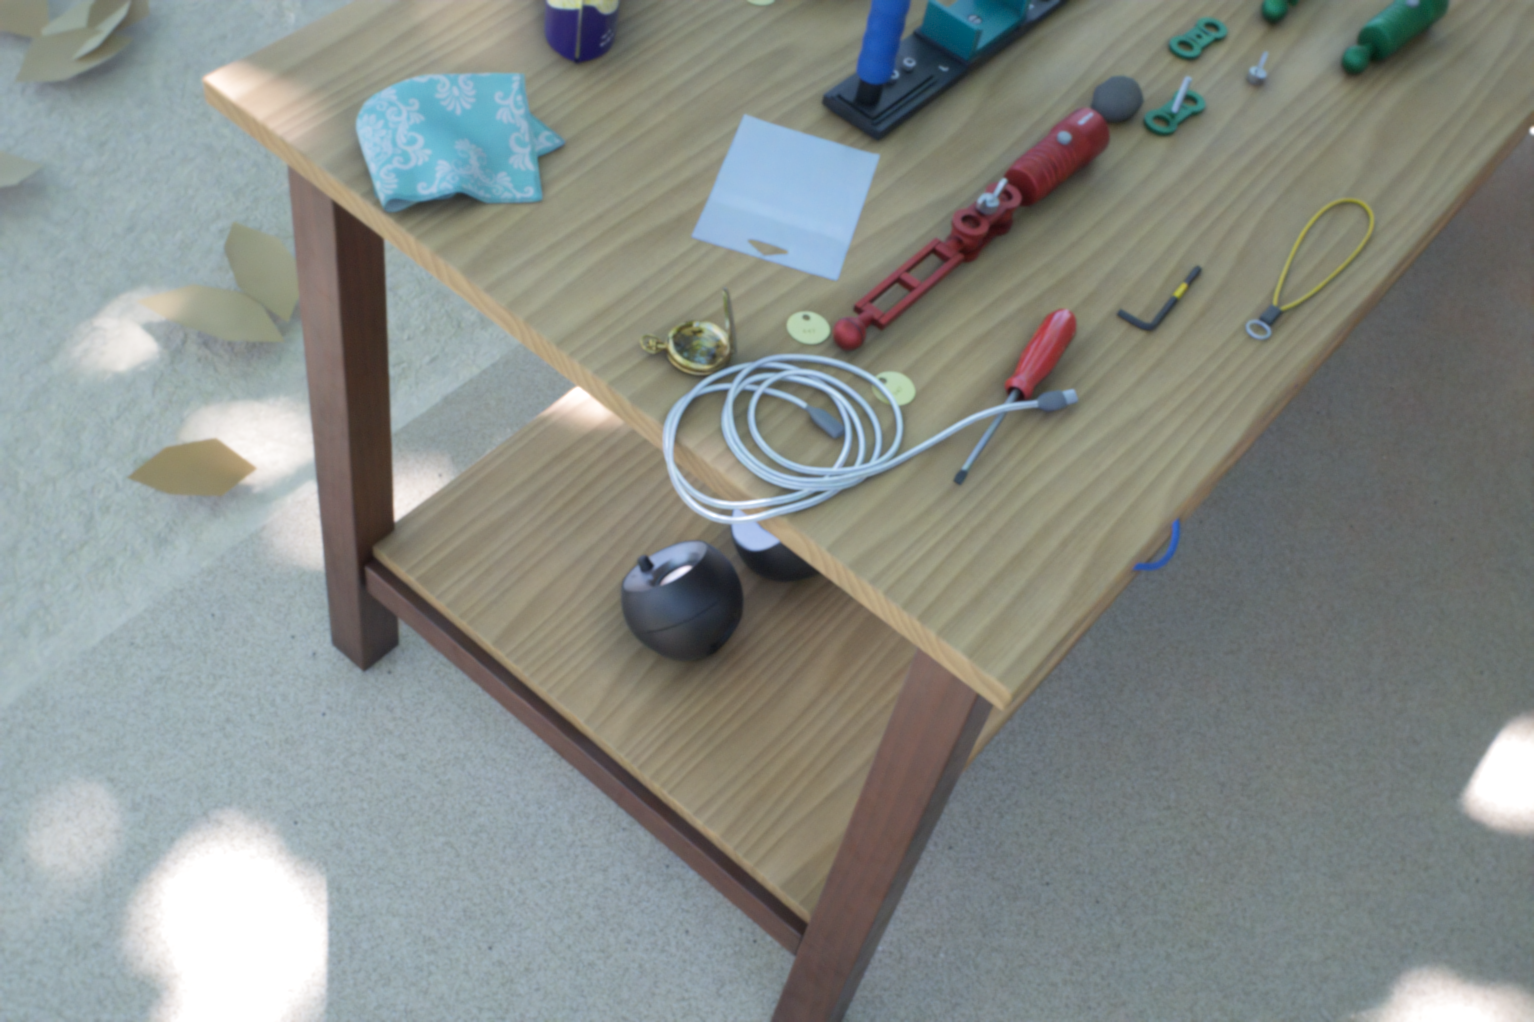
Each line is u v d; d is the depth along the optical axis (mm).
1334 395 2457
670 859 1855
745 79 1408
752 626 1787
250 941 1728
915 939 1843
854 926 1502
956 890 1886
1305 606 2210
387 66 1348
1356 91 1531
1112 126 1445
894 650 1797
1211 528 2266
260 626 1952
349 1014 1699
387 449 1682
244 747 1857
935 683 1211
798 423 1188
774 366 1213
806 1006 1663
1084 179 1397
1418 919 1954
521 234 1258
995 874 1905
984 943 1852
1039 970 1843
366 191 1260
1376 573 2263
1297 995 1873
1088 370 1264
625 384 1185
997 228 1336
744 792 1667
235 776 1835
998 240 1336
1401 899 1967
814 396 1206
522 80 1284
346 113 1308
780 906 1620
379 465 1688
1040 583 1135
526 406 2211
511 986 1742
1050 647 1105
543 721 1707
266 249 2296
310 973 1718
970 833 1932
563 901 1806
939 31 1445
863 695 1757
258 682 1908
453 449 2150
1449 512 2352
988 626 1107
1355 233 1409
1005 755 2002
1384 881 1978
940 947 1841
